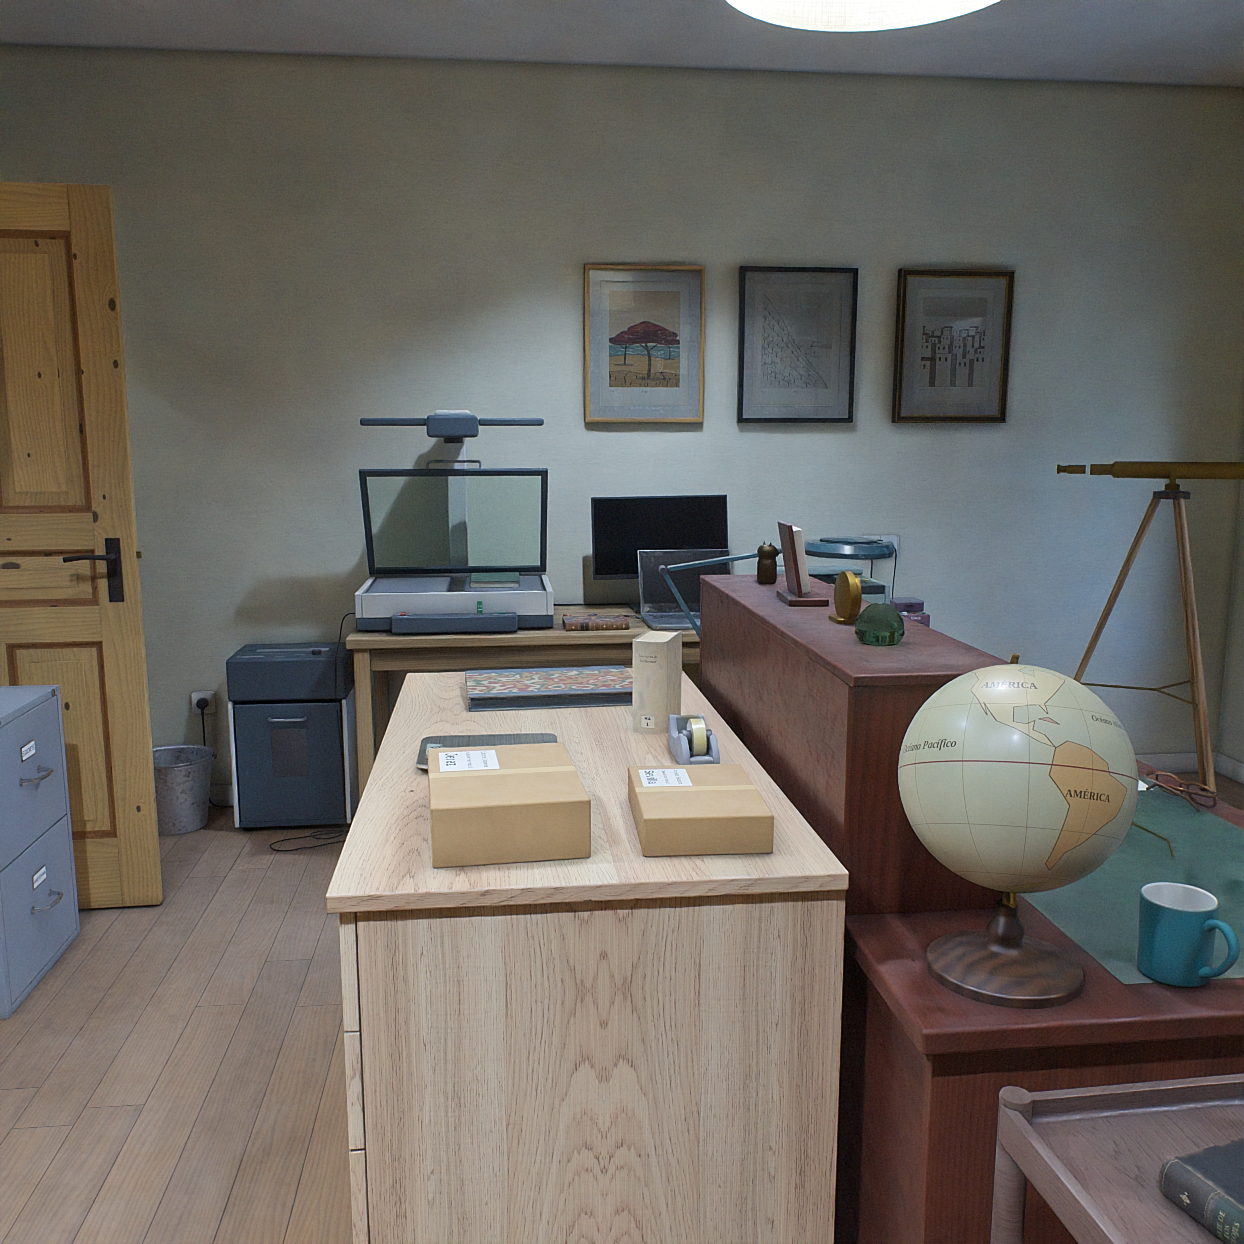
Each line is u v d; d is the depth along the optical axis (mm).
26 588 3095
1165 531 4434
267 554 4070
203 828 3950
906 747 1232
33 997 2755
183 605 4067
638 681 1907
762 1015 1333
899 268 4151
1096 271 4234
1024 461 4324
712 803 1395
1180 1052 1205
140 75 3770
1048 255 4204
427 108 3885
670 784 1471
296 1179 2076
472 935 1277
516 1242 1346
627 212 4013
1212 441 4394
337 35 3637
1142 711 4549
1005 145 4121
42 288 2976
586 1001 1306
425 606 3617
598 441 4134
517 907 1278
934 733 1187
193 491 4007
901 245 4139
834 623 1737
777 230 4081
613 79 3935
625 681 2190
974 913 1428
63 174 3793
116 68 3759
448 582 3888
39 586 3096
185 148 3821
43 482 3054
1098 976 1260
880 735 1385
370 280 3956
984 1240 1216
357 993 1275
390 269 3957
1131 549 4004
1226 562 4483
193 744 4075
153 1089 2364
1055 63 3916
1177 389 4344
